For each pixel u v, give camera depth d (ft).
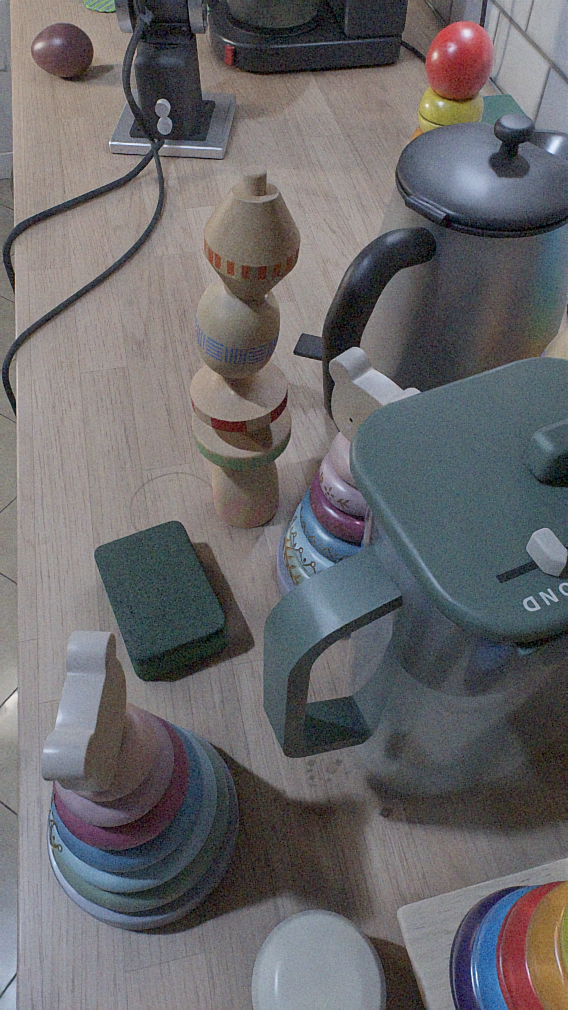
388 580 0.918
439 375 1.680
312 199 2.709
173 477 1.934
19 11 3.643
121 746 1.055
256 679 1.603
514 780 1.481
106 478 1.931
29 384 2.134
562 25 2.688
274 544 1.811
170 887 1.242
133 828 1.109
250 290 1.293
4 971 3.803
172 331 2.275
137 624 1.563
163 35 2.660
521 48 2.972
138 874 1.192
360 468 0.903
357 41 3.219
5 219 7.730
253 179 1.173
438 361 1.654
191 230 2.589
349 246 2.540
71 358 2.200
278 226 1.213
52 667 1.617
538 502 0.870
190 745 1.258
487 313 1.553
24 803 1.450
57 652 1.638
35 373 2.161
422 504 0.867
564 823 1.435
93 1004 1.260
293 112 3.087
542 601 0.792
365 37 3.221
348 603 0.913
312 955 1.127
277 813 1.440
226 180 2.780
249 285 1.268
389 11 3.144
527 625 0.777
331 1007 1.090
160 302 2.357
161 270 2.454
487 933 1.112
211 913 1.339
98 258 2.490
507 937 1.026
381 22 3.172
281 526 1.844
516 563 0.820
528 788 1.472
